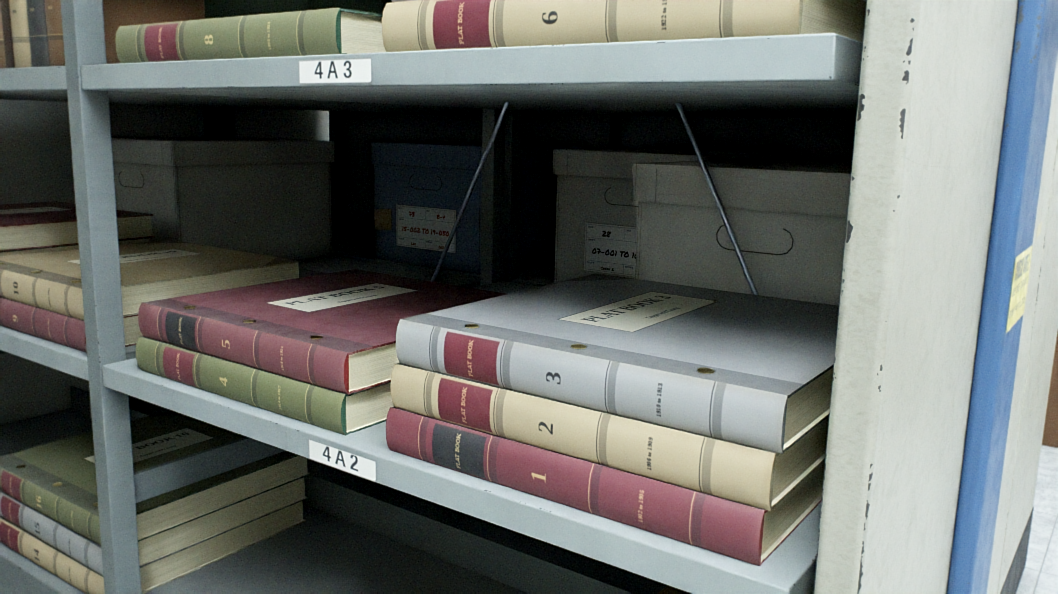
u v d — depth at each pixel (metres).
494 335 0.749
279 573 1.306
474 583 1.290
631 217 1.581
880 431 0.544
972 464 0.826
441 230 1.851
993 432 0.825
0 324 1.273
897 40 0.496
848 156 1.725
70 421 1.937
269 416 0.911
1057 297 1.474
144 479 1.168
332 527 1.458
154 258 1.384
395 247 1.939
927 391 0.651
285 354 0.893
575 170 1.628
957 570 0.847
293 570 1.316
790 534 0.670
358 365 0.862
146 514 1.226
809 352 0.713
